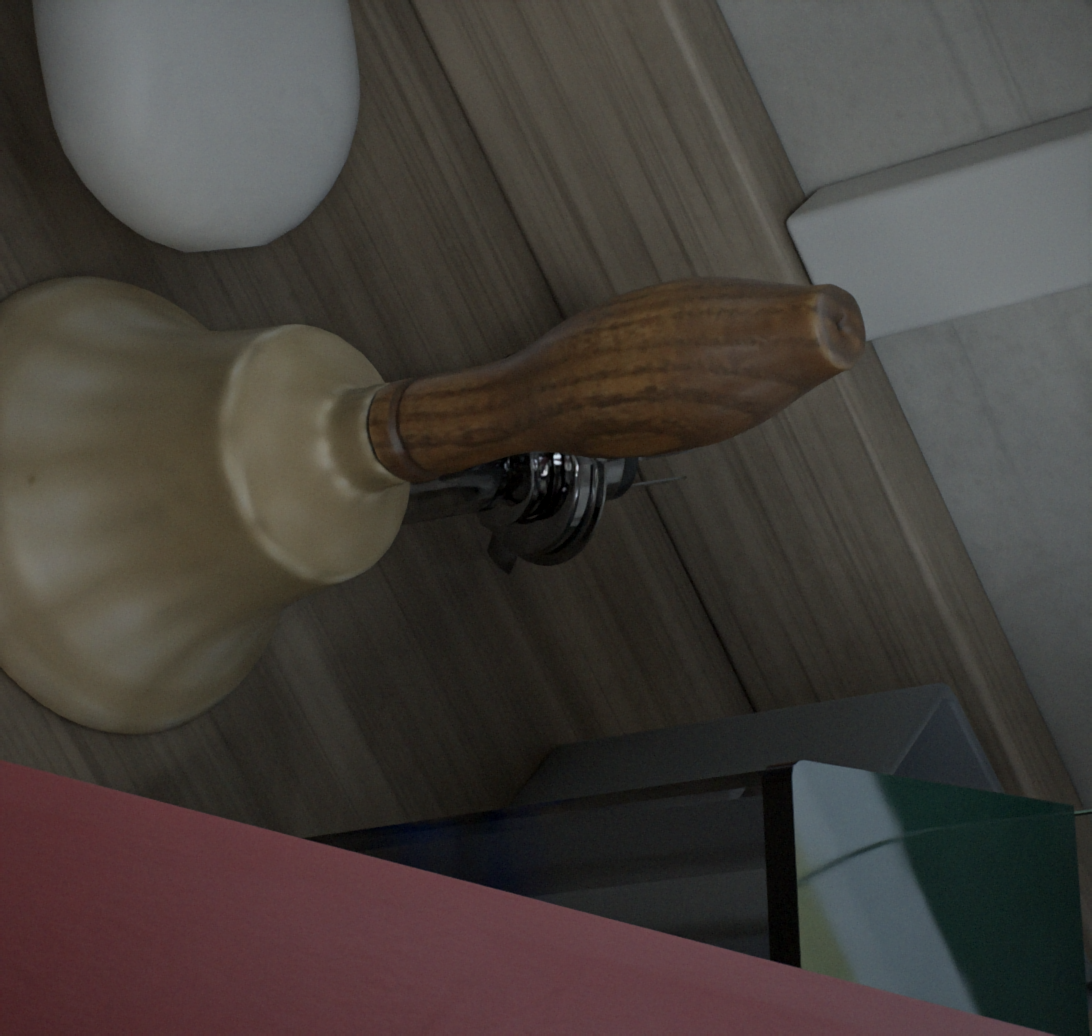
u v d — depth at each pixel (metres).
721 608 0.663
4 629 0.508
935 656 0.640
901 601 0.637
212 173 0.531
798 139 0.617
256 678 0.558
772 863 0.399
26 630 0.508
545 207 0.633
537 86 0.619
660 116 0.607
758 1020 0.080
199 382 0.498
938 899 0.420
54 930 0.076
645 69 0.603
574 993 0.079
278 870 0.083
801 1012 0.081
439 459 0.483
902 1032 0.082
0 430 0.508
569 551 0.593
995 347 0.618
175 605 0.509
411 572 0.596
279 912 0.080
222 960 0.077
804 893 0.396
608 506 0.648
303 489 0.494
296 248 0.587
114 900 0.079
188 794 0.540
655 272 0.627
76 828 0.082
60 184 0.543
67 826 0.082
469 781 0.599
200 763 0.544
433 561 0.602
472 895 0.085
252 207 0.539
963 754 0.567
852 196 0.599
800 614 0.653
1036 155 0.571
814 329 0.434
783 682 0.665
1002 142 0.585
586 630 0.635
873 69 0.601
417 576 0.597
